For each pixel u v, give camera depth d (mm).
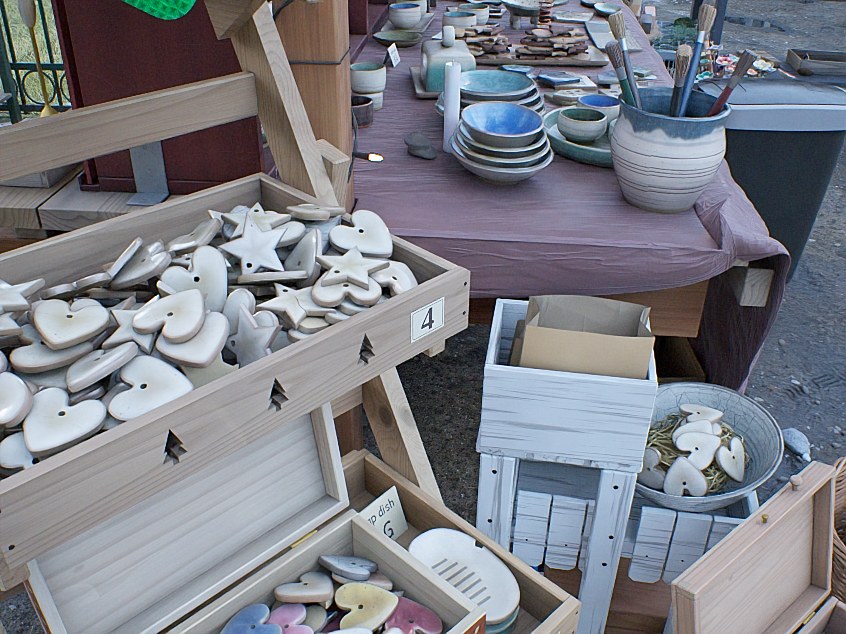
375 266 588
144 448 460
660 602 1024
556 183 1014
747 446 960
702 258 871
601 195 984
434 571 707
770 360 2136
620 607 1018
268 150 1058
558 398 812
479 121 1048
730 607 828
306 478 688
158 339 515
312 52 813
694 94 954
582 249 887
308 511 688
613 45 855
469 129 982
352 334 549
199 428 484
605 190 997
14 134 608
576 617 680
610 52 860
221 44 878
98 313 531
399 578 672
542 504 922
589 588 950
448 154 1096
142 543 586
